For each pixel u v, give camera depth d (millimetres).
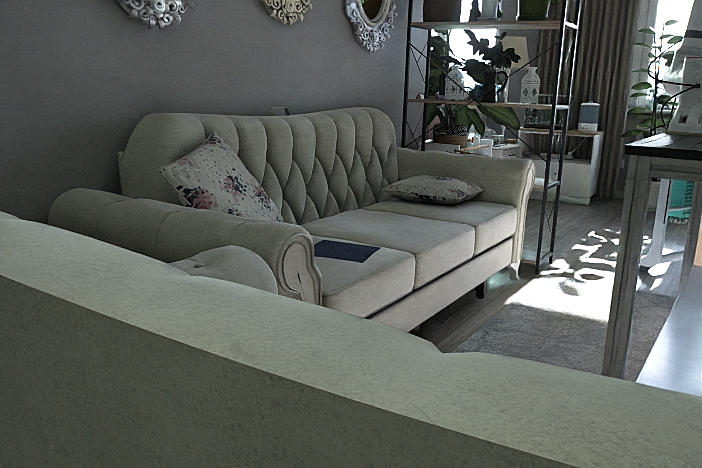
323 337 384
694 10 2004
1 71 1948
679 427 291
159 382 391
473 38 4171
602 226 5148
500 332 2827
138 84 2383
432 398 317
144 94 2412
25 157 2052
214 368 361
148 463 423
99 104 2254
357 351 368
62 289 434
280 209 2798
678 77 1977
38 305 436
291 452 349
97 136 2266
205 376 367
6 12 1935
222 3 2685
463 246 2805
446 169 3678
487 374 343
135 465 432
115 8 2253
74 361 433
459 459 292
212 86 2705
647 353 2658
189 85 2596
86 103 2210
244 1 2794
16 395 489
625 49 5972
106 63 2254
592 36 6107
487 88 3744
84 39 2168
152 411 404
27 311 446
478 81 4258
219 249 1481
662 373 1929
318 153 3073
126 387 411
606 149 6213
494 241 3155
